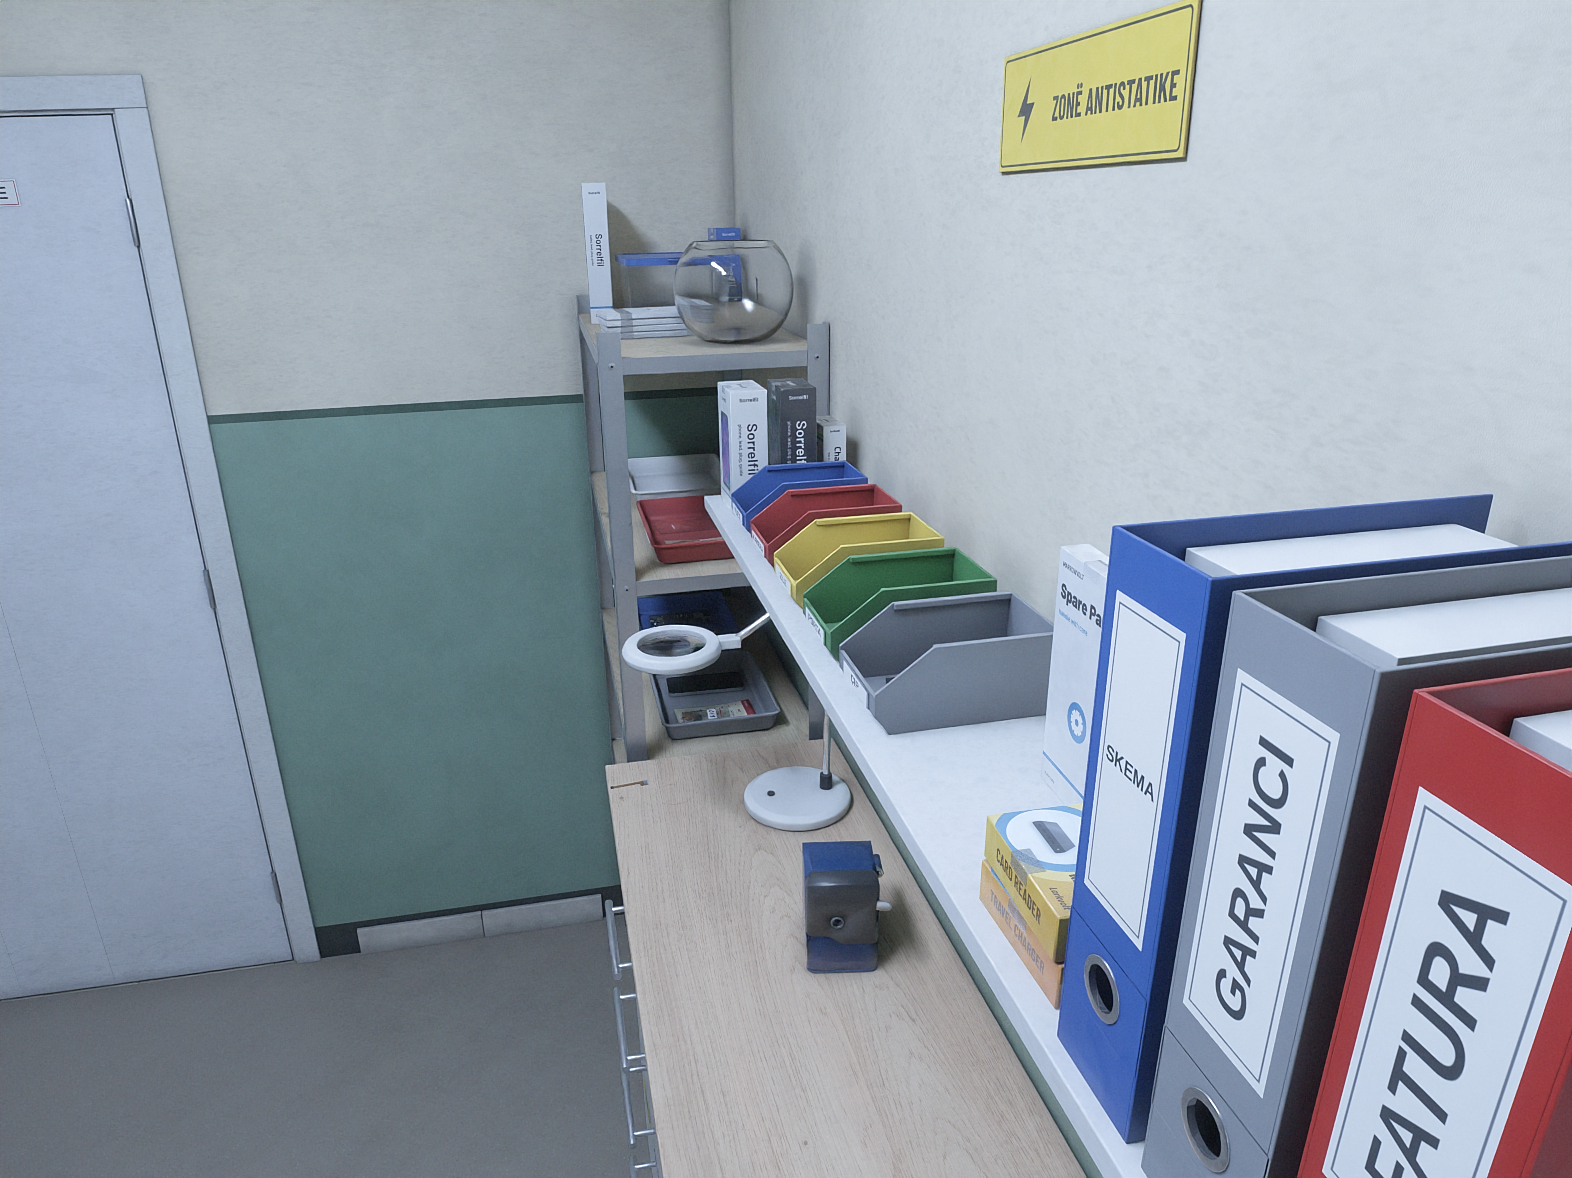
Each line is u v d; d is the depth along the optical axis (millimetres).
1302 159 587
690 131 2185
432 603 2409
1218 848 379
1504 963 260
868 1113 1047
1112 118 768
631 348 1653
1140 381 773
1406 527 466
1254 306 640
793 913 1352
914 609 921
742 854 1478
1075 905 497
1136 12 731
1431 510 466
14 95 1887
